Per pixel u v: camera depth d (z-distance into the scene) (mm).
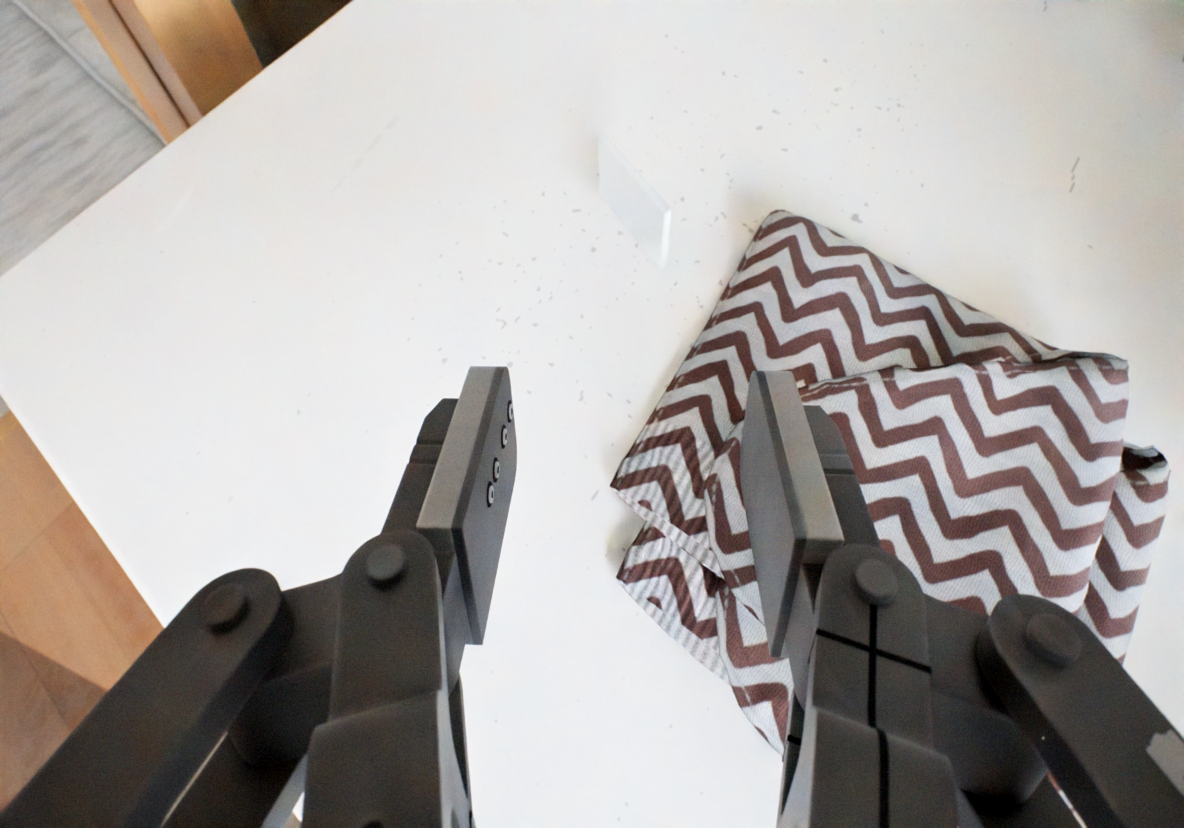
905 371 166
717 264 199
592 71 241
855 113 225
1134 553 147
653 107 231
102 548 983
